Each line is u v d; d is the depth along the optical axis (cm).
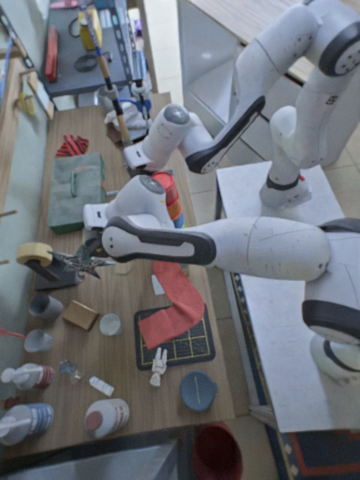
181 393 78.1
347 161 219.7
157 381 81.8
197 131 79.5
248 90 71.5
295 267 44.9
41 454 97.3
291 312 106.2
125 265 102.3
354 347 78.2
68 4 177.0
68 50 158.5
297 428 90.5
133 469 73.7
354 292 44.8
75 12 175.5
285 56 68.2
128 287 98.2
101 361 87.9
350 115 176.2
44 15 170.5
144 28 216.2
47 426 79.9
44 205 119.3
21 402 85.4
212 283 185.9
